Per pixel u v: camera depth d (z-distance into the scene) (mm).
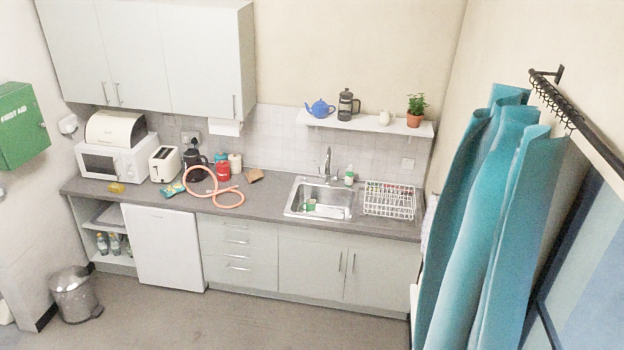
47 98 2825
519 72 1449
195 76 2670
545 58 1247
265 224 2877
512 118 1041
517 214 989
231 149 3287
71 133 3005
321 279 3061
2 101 2325
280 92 2975
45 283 3018
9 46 2494
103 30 2615
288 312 3240
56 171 2986
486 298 1188
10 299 2854
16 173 2649
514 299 1120
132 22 2555
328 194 3174
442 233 1339
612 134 867
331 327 3137
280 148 3205
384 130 2741
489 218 1100
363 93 2874
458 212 1307
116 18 2560
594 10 1003
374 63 2755
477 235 1139
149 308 3229
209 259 3152
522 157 999
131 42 2624
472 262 1174
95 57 2722
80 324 3090
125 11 2527
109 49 2675
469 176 1236
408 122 2766
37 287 2947
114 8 2529
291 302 3324
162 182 3082
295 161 3244
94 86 2836
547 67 1225
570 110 900
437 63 2687
